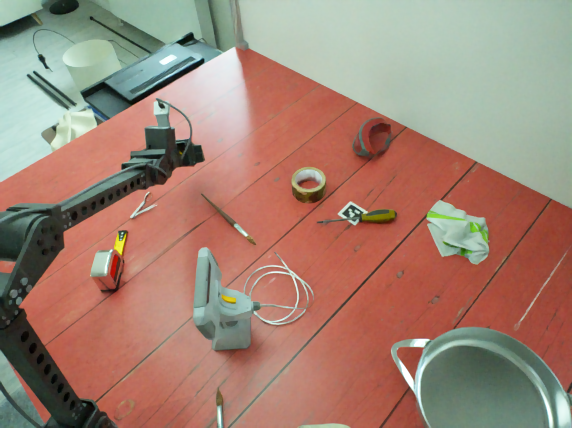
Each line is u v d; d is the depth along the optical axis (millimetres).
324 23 1373
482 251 1056
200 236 1165
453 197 1193
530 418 833
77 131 1952
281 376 916
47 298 1074
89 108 2096
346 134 1385
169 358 957
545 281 1015
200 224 1191
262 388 903
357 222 1160
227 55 1727
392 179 1250
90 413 729
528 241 1088
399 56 1242
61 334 1010
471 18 1026
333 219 1172
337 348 947
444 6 1055
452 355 918
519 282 1018
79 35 3419
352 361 927
